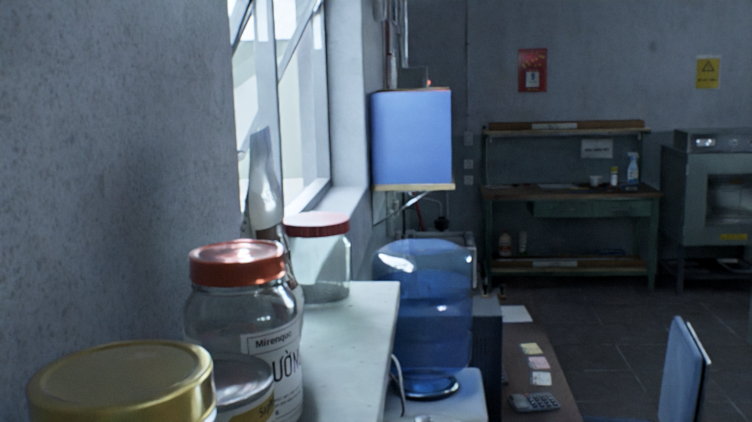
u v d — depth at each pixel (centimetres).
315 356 64.5
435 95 251.0
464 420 185.6
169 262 64.2
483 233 639.3
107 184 52.2
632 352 470.1
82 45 48.6
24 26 41.7
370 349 65.8
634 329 510.1
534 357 277.5
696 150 552.2
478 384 202.6
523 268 605.6
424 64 622.3
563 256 619.6
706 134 549.4
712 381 423.9
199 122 72.9
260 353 48.6
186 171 68.9
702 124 613.1
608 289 601.2
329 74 243.8
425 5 612.8
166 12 64.1
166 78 64.0
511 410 235.8
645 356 463.0
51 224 44.4
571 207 582.1
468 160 631.4
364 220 240.6
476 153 633.3
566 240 641.6
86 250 48.9
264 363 43.1
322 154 245.7
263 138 62.0
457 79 622.5
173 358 30.9
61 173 45.7
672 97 610.8
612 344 484.7
